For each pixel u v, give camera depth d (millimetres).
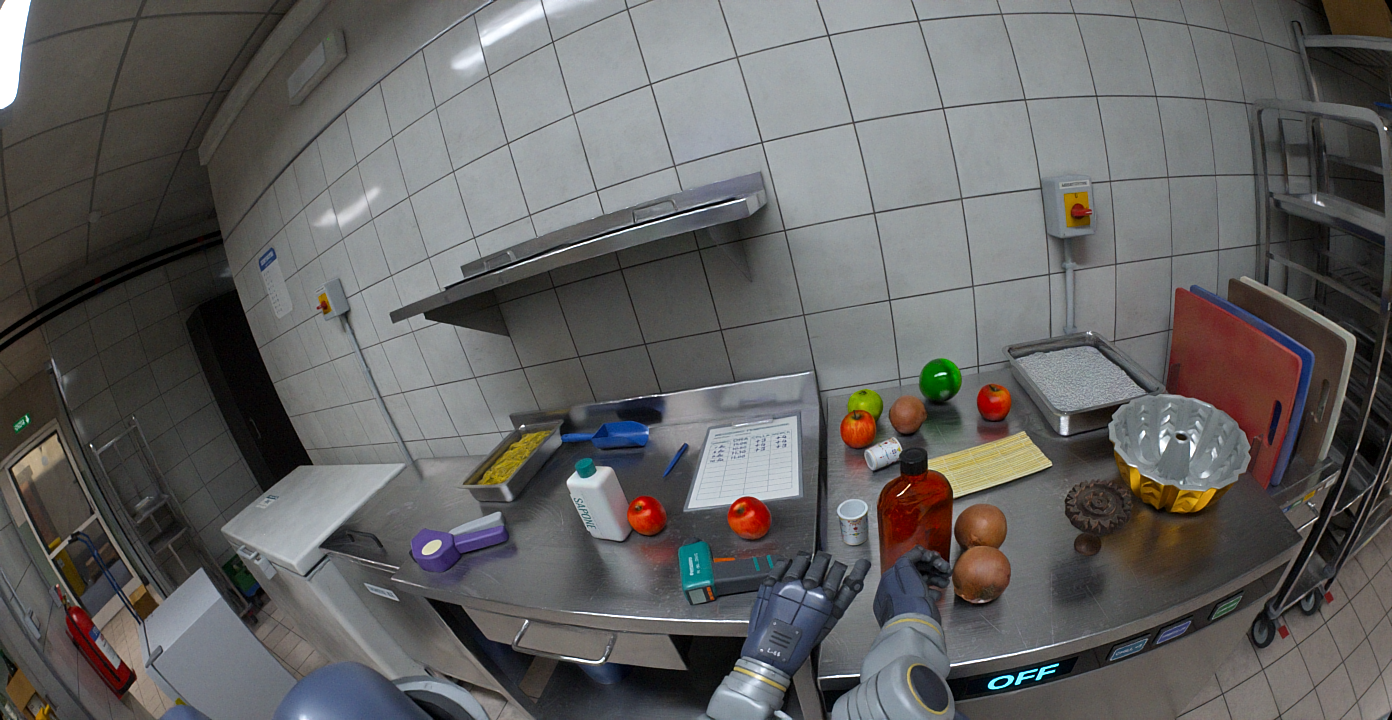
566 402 1332
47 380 1473
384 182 1185
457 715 167
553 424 1297
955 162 848
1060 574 450
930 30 742
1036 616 416
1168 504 413
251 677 847
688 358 1182
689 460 1046
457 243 1208
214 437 2277
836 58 822
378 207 1226
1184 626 318
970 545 518
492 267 1154
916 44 764
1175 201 696
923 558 436
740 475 930
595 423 1295
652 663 703
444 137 1088
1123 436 551
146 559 1463
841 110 866
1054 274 874
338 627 1129
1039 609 422
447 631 927
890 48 783
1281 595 440
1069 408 683
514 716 1307
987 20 693
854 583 434
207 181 1790
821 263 1010
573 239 1117
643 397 1223
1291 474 396
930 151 852
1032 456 658
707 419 1203
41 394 1367
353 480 1480
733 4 817
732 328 1125
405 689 184
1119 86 647
